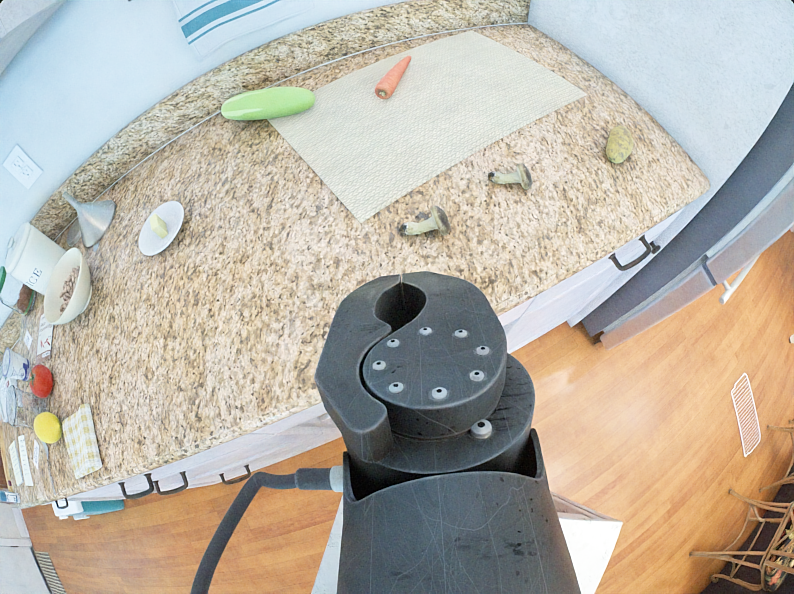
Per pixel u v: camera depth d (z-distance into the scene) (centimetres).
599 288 88.7
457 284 15.0
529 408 9.4
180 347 39.2
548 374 121.1
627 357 119.3
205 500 112.3
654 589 76.2
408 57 55.1
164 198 49.8
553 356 123.3
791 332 104.6
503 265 39.3
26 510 99.1
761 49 13.8
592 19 45.7
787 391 93.2
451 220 42.1
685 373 112.6
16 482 43.6
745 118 26.5
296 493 112.9
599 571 27.9
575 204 41.7
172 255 44.8
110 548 99.1
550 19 56.4
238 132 53.5
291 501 111.8
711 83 29.7
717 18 18.4
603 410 113.3
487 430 8.7
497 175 42.2
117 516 107.4
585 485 103.7
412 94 51.7
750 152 30.9
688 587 69.7
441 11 55.9
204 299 41.4
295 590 96.9
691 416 105.2
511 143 46.3
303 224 43.9
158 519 108.3
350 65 58.1
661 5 27.7
